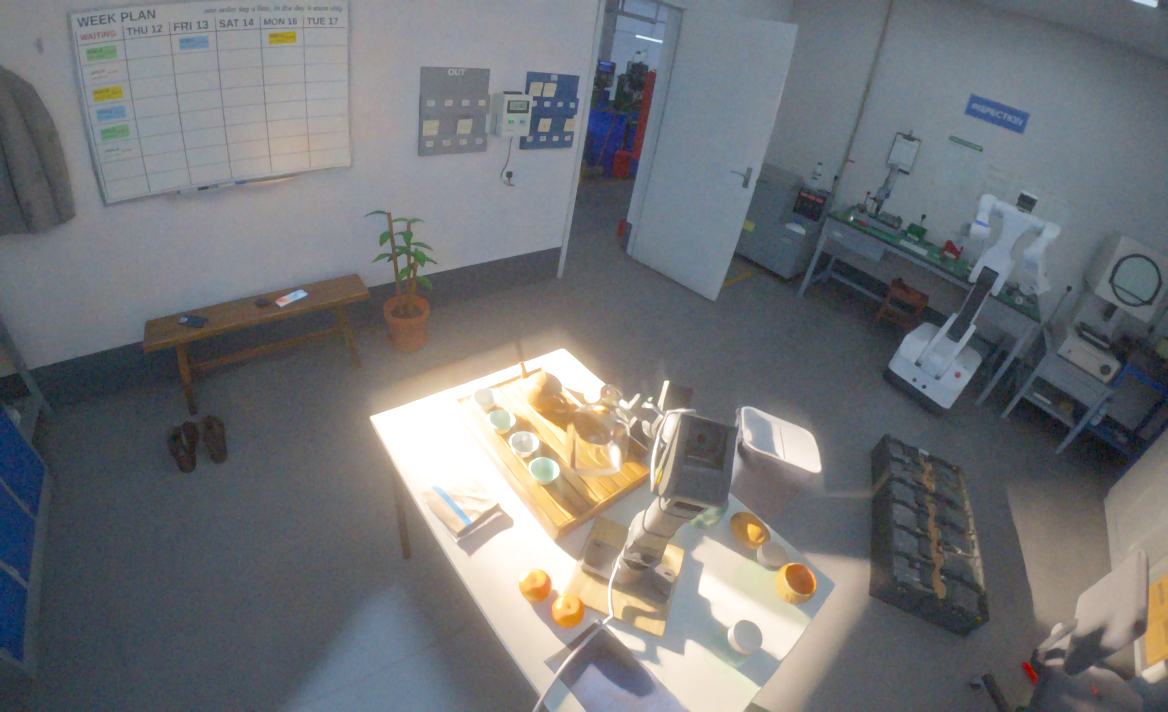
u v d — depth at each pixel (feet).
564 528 2.776
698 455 1.950
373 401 7.019
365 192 7.374
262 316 6.307
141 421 5.829
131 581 3.827
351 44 6.028
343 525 5.090
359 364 7.636
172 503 4.827
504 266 10.062
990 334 8.985
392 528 5.162
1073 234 6.808
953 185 9.196
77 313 5.336
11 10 3.230
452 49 6.947
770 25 7.881
